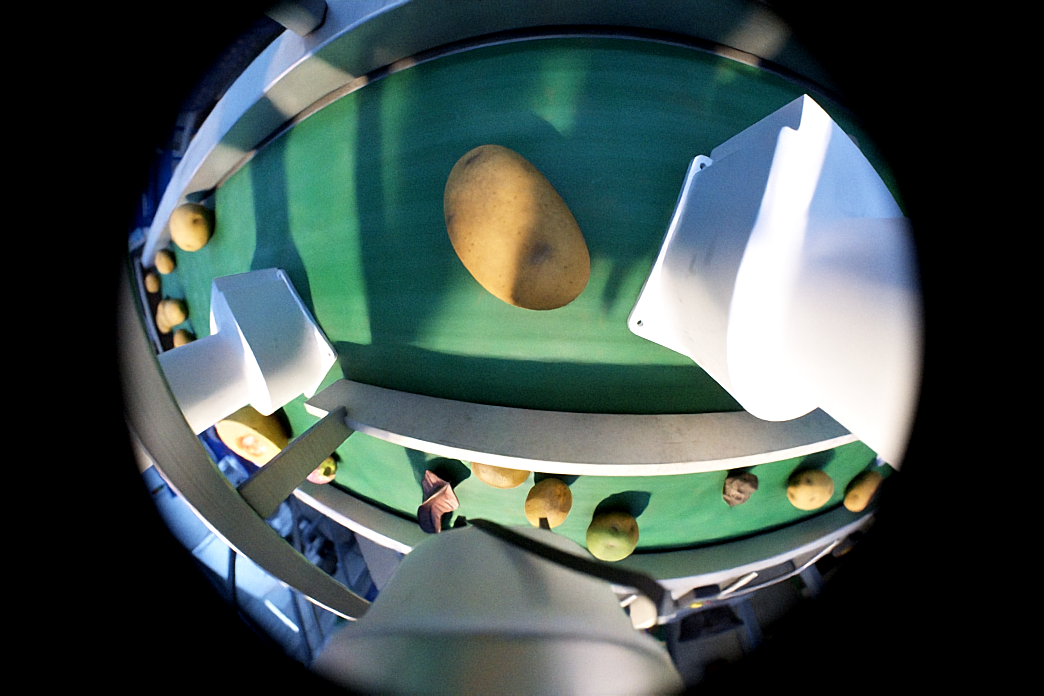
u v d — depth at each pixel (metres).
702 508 0.201
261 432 0.241
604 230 0.135
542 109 0.116
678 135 0.106
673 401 0.163
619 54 0.093
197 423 0.089
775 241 0.057
